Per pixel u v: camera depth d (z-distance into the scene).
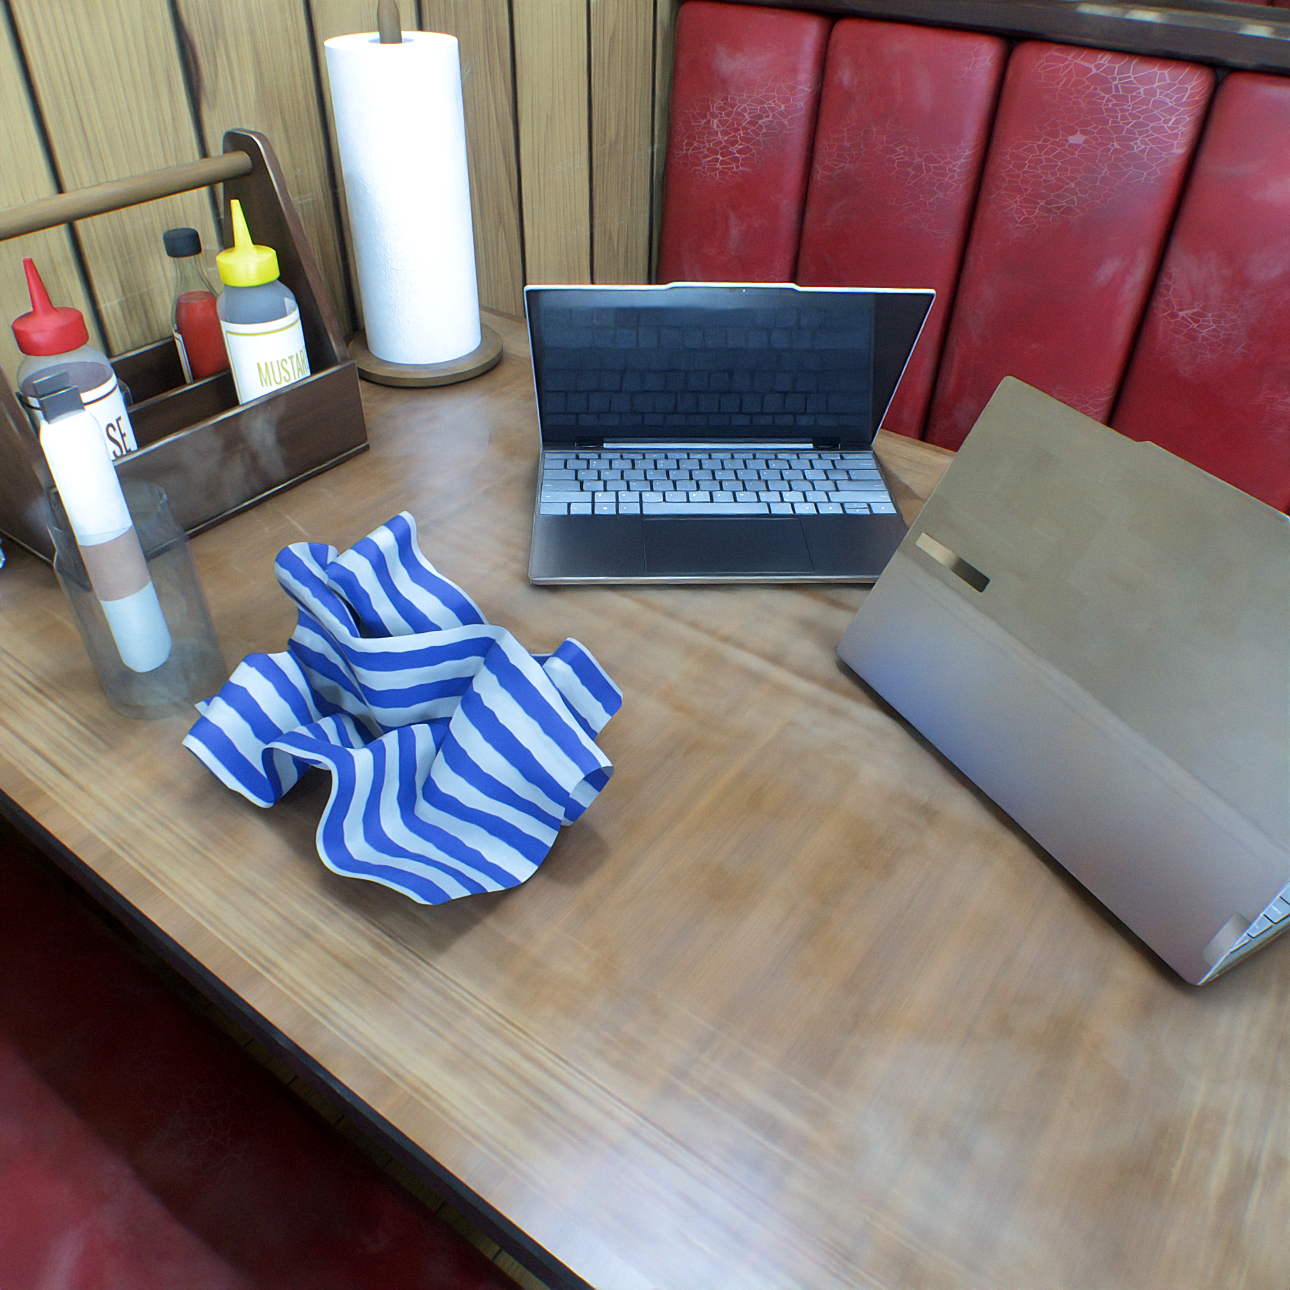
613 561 0.761
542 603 0.738
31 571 0.758
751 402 0.849
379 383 1.017
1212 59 1.020
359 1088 0.452
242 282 0.779
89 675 0.666
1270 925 0.515
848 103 1.247
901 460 0.918
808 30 1.241
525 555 0.786
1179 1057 0.470
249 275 0.777
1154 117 1.067
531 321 0.748
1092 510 0.563
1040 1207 0.417
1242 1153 0.434
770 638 0.712
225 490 0.803
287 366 0.823
